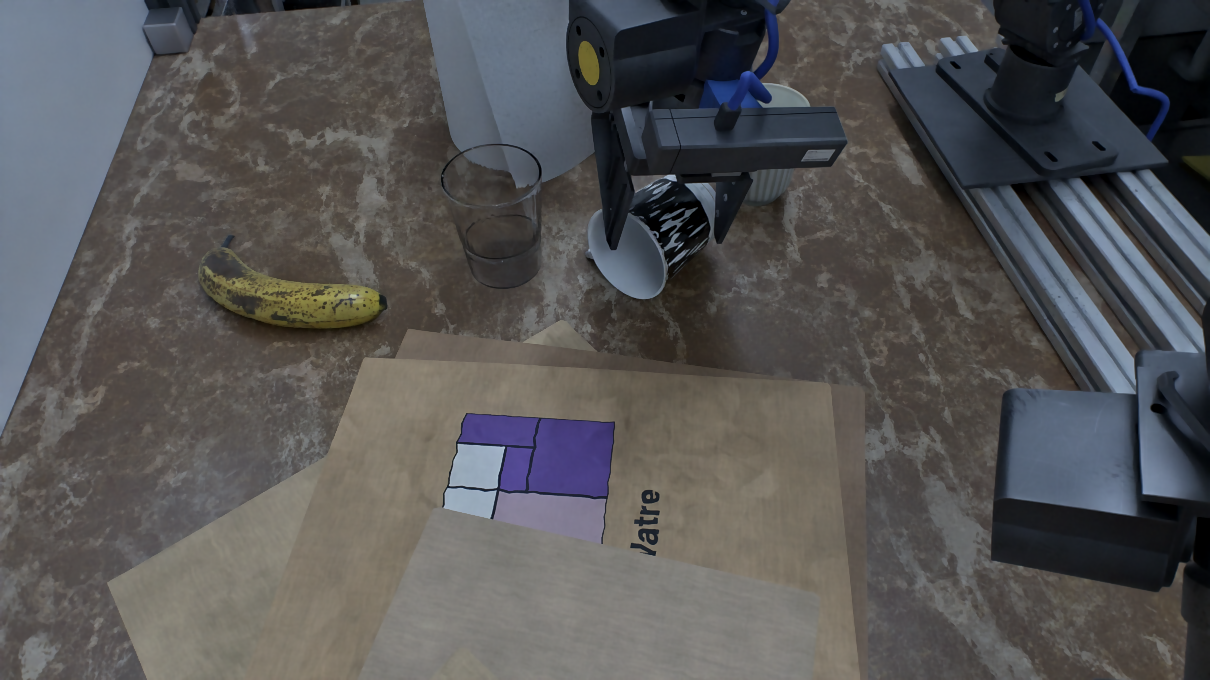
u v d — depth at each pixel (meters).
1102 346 0.635
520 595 0.539
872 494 0.586
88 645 0.531
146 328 0.705
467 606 0.535
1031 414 0.338
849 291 0.713
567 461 0.605
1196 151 1.776
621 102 0.512
